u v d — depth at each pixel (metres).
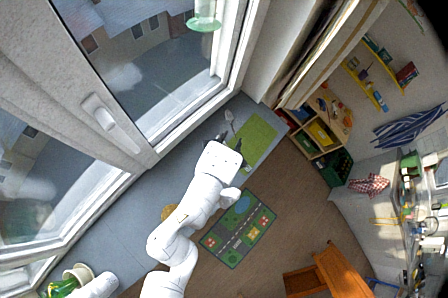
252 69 0.583
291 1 0.237
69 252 0.560
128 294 1.258
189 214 0.301
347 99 1.017
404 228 0.512
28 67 0.086
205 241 1.399
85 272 0.511
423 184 0.455
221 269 1.342
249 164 0.658
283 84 0.918
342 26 0.209
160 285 0.196
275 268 1.330
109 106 0.239
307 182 1.524
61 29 0.087
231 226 1.429
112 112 0.256
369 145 1.048
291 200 1.484
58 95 0.146
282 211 1.461
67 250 0.554
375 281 1.017
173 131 0.591
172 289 0.197
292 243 1.385
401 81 0.352
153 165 0.622
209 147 0.406
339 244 1.349
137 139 0.393
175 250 0.261
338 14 0.198
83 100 0.187
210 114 0.667
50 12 0.061
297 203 1.476
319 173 1.545
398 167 0.632
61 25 0.084
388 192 0.653
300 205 1.471
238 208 1.466
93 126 0.242
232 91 0.640
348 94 0.974
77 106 0.186
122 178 0.592
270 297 1.250
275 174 1.543
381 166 0.868
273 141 0.682
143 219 0.608
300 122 1.333
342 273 0.795
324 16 0.318
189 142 0.678
